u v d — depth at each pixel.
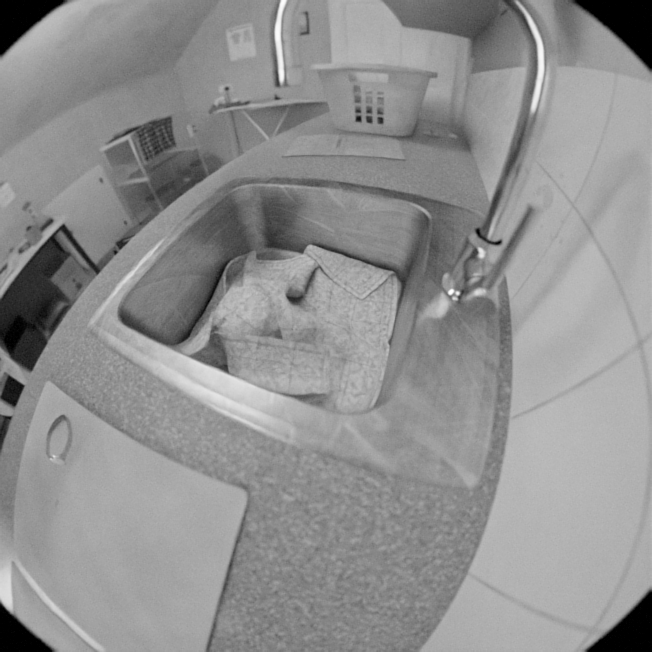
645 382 0.053
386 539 0.148
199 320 0.457
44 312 1.193
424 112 1.431
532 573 0.062
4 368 0.324
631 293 0.071
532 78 0.065
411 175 0.447
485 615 0.062
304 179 0.437
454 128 0.786
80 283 1.392
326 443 0.192
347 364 0.387
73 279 1.321
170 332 0.409
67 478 0.161
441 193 0.404
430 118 1.460
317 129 0.694
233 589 0.123
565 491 0.082
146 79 1.260
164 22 0.625
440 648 0.059
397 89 0.470
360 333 0.439
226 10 0.802
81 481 0.163
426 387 0.213
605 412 0.078
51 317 1.222
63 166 1.104
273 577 0.132
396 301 0.475
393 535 0.149
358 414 0.205
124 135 1.262
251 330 0.356
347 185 0.415
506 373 0.214
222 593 0.120
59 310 1.259
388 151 0.526
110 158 1.512
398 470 0.175
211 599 0.113
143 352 0.249
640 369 0.058
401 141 0.597
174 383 0.226
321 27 0.991
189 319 0.447
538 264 0.198
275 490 0.175
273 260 0.562
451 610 0.094
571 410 0.110
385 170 0.460
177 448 0.194
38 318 1.238
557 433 0.116
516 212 0.263
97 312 0.288
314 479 0.180
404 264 0.471
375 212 0.419
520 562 0.078
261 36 1.121
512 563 0.084
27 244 0.844
